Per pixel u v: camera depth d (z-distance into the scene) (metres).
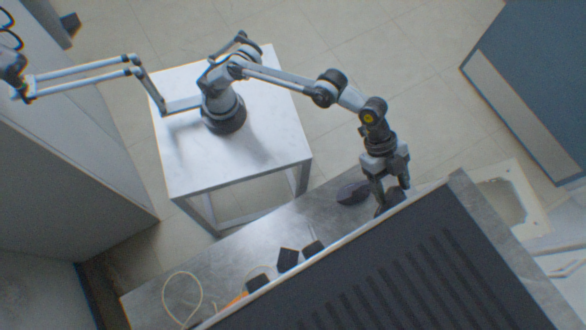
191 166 1.222
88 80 0.917
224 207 2.009
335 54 2.376
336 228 1.077
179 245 1.933
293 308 0.439
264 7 2.502
